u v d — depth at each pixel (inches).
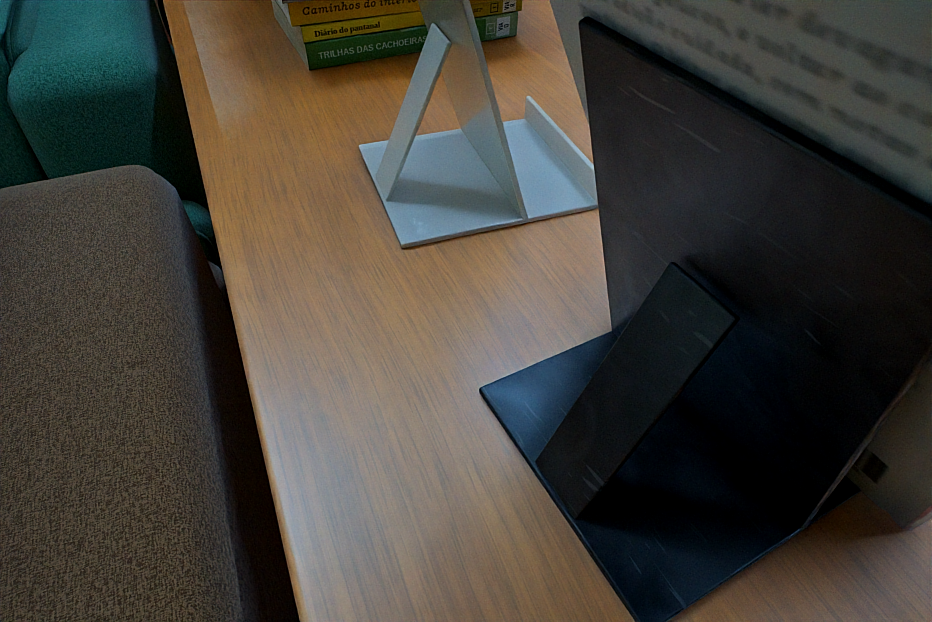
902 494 8.34
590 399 8.85
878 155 4.39
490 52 21.86
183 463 11.91
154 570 10.20
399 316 12.34
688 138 6.11
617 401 8.45
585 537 8.96
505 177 16.07
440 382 11.16
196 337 15.19
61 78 24.16
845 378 6.03
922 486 7.57
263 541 14.68
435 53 21.70
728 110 5.35
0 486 11.20
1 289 14.91
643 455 9.97
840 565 8.90
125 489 11.21
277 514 9.36
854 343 5.60
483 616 8.30
